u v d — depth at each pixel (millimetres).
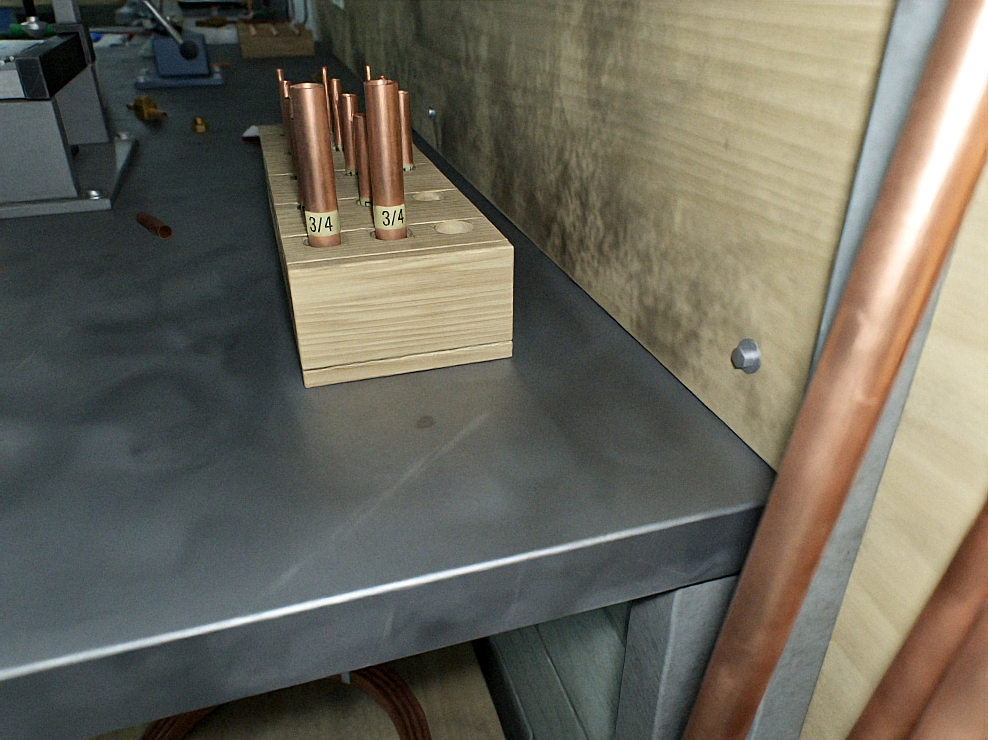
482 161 762
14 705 276
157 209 745
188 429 405
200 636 287
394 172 433
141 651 282
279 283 581
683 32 387
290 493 357
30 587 305
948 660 209
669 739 440
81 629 286
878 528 295
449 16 800
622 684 468
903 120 220
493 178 735
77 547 325
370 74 697
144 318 526
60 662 274
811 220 317
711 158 380
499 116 690
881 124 228
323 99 406
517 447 390
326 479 367
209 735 1034
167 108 1215
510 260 443
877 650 306
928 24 207
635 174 459
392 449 389
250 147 977
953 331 249
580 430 404
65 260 624
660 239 441
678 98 401
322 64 1676
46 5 4714
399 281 427
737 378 387
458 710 1068
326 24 1866
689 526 344
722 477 368
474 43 730
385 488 361
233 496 355
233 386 445
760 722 347
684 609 385
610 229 503
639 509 347
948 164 164
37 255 634
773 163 335
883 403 193
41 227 697
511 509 347
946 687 176
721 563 364
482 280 443
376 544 327
